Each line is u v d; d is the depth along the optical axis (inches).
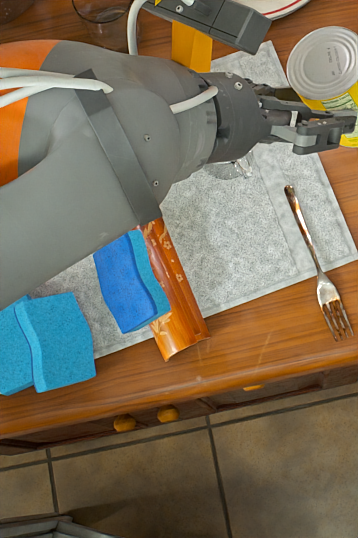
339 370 62.98
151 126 25.36
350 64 34.62
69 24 49.36
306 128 31.44
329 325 44.00
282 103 32.91
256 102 31.50
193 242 45.42
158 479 76.03
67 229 23.95
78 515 75.06
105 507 75.28
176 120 28.12
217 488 75.81
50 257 24.03
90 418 43.60
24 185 23.31
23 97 24.51
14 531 59.46
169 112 26.25
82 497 75.53
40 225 23.49
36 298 42.18
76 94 24.49
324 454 76.72
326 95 34.38
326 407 77.96
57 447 76.82
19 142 24.68
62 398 43.13
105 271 43.55
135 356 43.78
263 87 34.63
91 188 24.09
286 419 77.64
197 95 29.08
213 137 29.59
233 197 46.15
